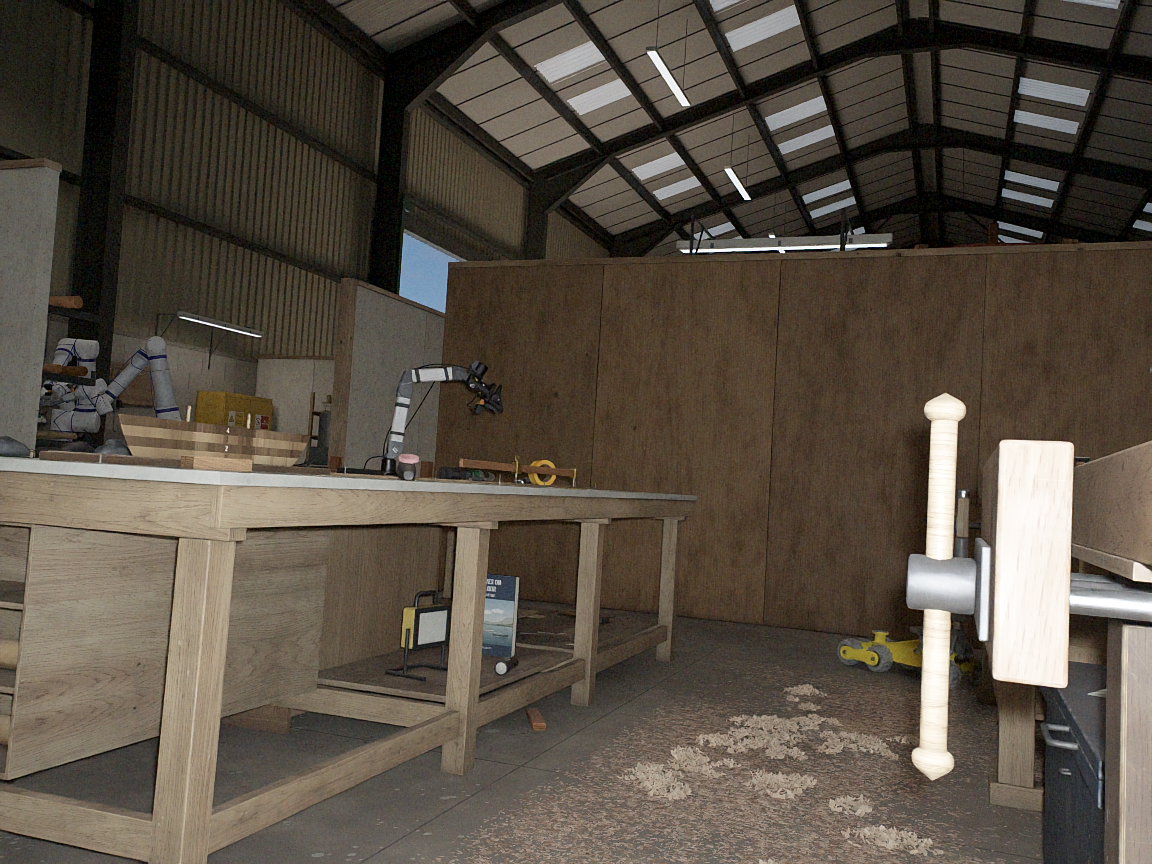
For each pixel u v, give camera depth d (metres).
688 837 2.333
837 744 3.260
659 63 17.101
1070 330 5.786
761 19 19.452
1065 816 1.665
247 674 2.618
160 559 2.316
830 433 6.214
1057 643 0.645
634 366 6.702
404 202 17.406
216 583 1.784
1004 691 2.796
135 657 2.259
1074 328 5.779
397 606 3.615
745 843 2.332
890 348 6.127
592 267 6.865
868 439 6.131
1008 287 5.919
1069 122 23.319
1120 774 0.848
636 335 6.714
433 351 9.750
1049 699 1.811
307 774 2.101
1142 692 0.845
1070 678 1.807
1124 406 5.661
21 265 5.624
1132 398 5.650
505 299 7.082
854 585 6.095
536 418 6.927
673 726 3.432
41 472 1.833
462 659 2.751
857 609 6.078
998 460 0.673
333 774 2.184
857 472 6.139
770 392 6.365
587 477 6.760
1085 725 1.409
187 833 1.745
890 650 4.829
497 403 4.448
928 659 0.849
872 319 6.178
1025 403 5.838
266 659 2.687
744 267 6.488
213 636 1.782
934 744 0.841
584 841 2.277
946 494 0.853
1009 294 5.914
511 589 3.530
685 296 6.613
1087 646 2.815
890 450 6.081
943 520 0.852
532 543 6.866
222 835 1.858
